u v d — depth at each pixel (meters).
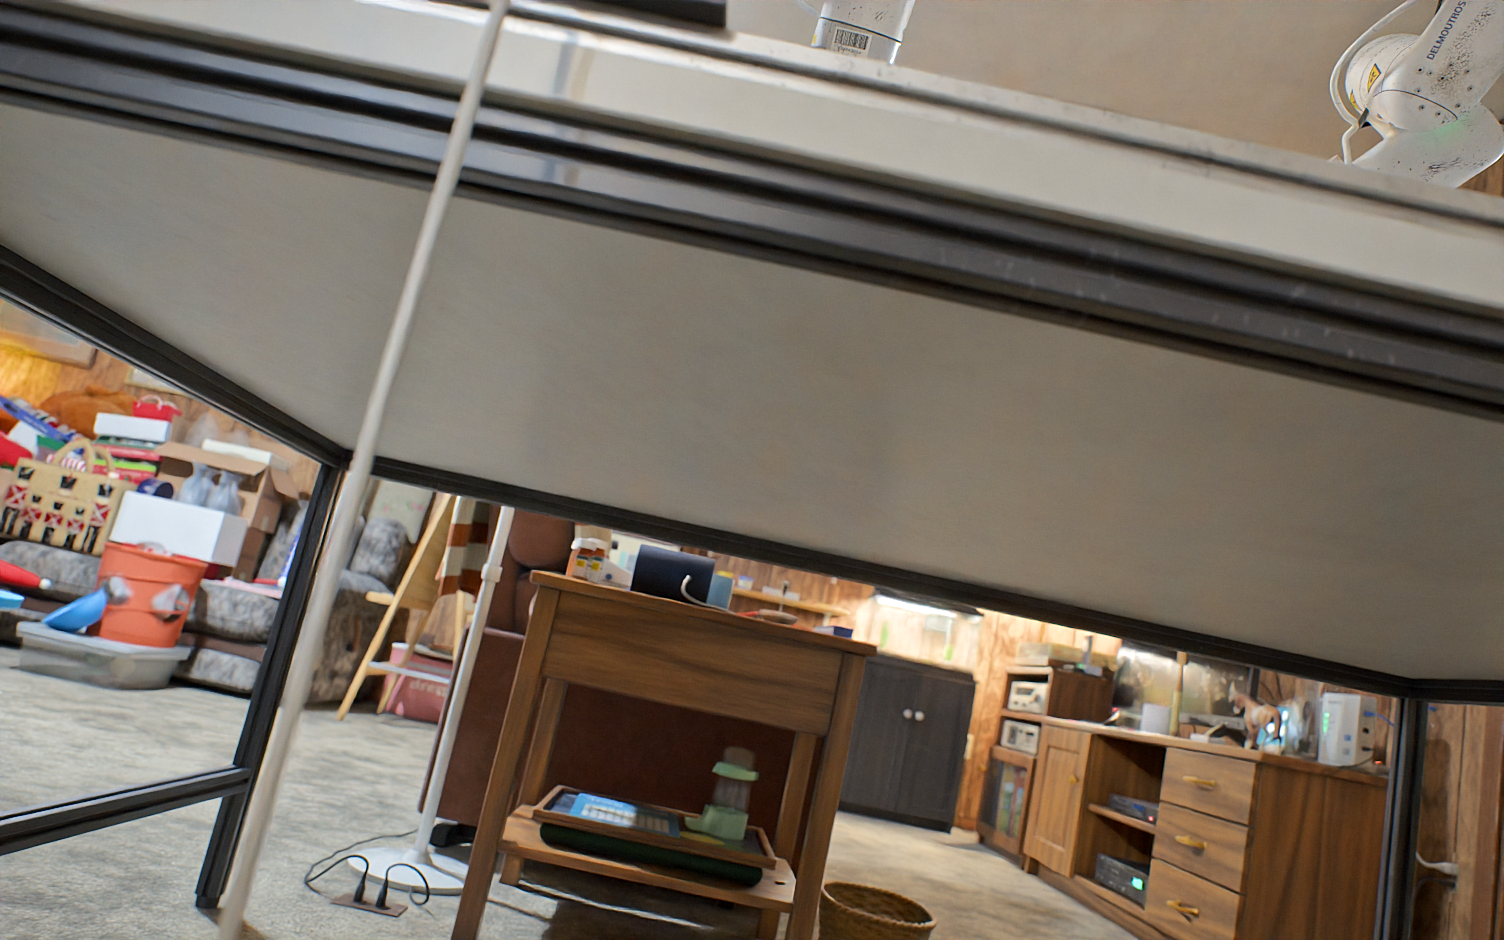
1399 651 1.377
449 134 0.435
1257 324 0.424
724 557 5.044
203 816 2.022
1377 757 2.694
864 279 0.451
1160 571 1.173
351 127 0.426
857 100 0.439
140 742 2.620
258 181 0.577
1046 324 0.542
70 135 0.567
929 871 3.362
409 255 0.649
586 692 2.221
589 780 2.188
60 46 0.436
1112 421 0.677
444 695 4.522
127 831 1.801
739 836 1.914
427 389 1.044
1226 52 2.696
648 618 1.722
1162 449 0.714
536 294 0.673
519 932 1.724
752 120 0.422
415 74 0.423
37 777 2.040
